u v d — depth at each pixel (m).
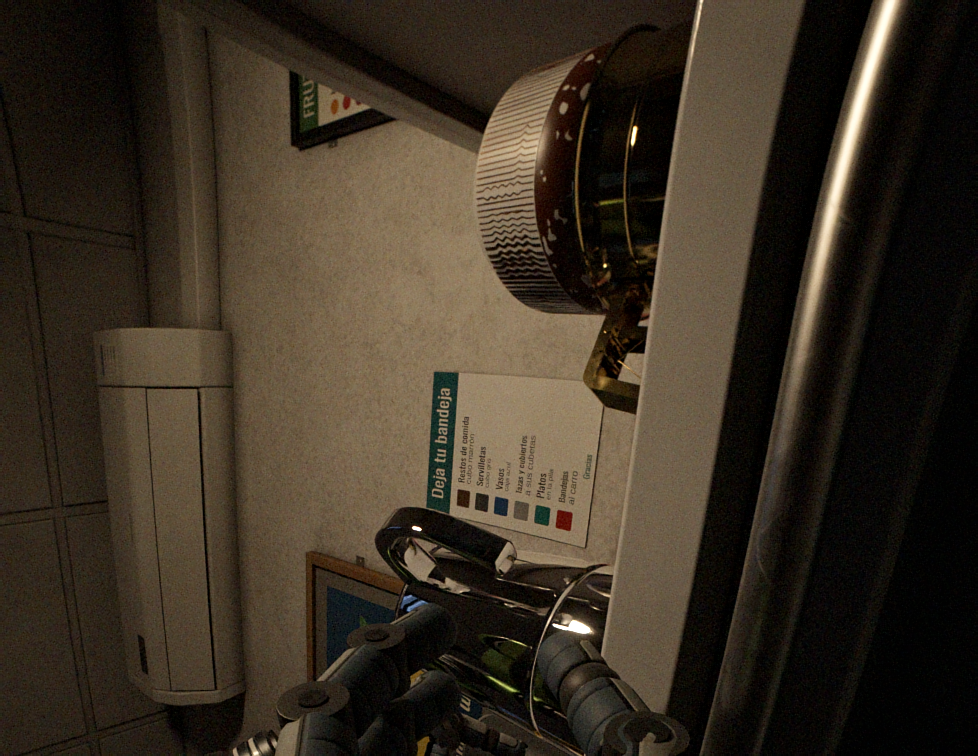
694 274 0.172
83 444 1.515
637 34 0.284
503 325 0.890
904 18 0.103
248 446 1.372
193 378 1.271
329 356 1.135
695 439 0.186
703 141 0.160
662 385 0.188
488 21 0.434
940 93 0.106
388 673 0.180
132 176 1.370
